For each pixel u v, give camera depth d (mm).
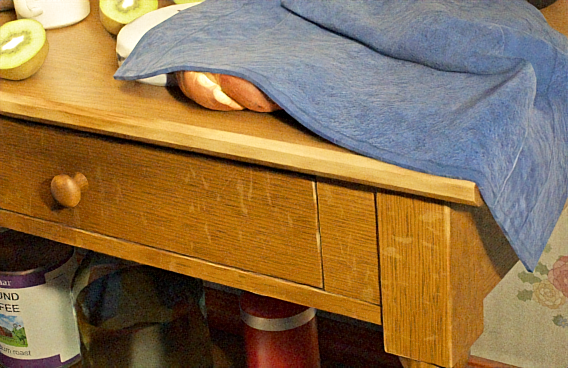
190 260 1082
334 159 904
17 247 1701
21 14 1176
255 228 1027
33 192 1160
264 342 1465
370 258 973
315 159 912
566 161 945
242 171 1009
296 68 949
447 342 955
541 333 1570
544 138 915
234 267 1061
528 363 1601
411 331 970
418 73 968
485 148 859
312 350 1488
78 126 1036
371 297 989
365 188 947
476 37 925
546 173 912
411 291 954
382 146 886
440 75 951
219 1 1097
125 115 1003
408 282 952
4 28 1093
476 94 919
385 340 988
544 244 926
